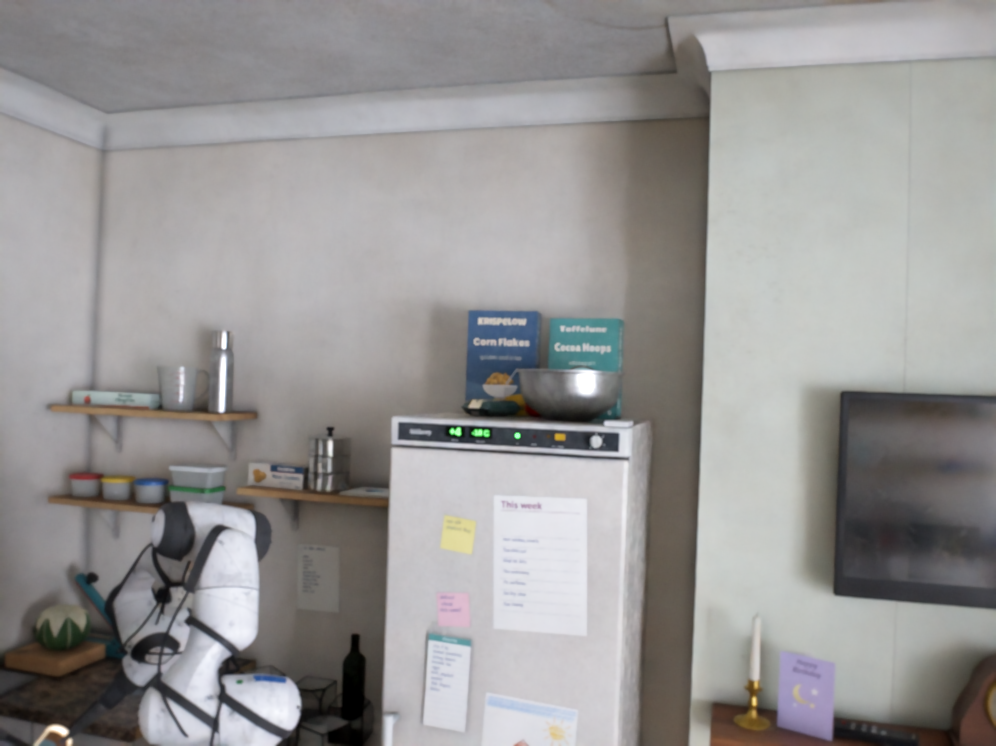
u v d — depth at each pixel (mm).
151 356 2830
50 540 2730
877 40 1877
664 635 2343
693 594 2323
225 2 1928
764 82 1961
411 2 1904
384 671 1909
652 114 2372
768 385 1947
